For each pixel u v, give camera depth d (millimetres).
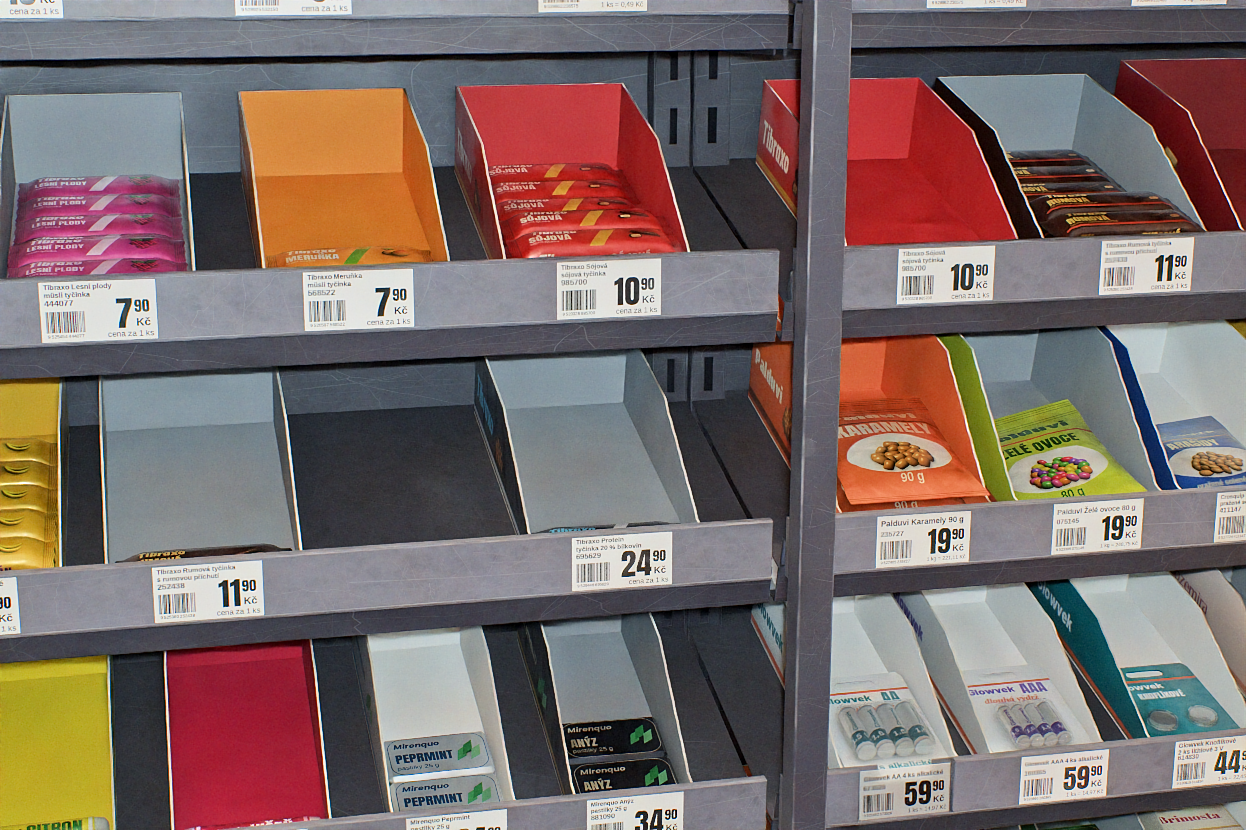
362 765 1496
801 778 1364
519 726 1548
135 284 1257
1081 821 1759
